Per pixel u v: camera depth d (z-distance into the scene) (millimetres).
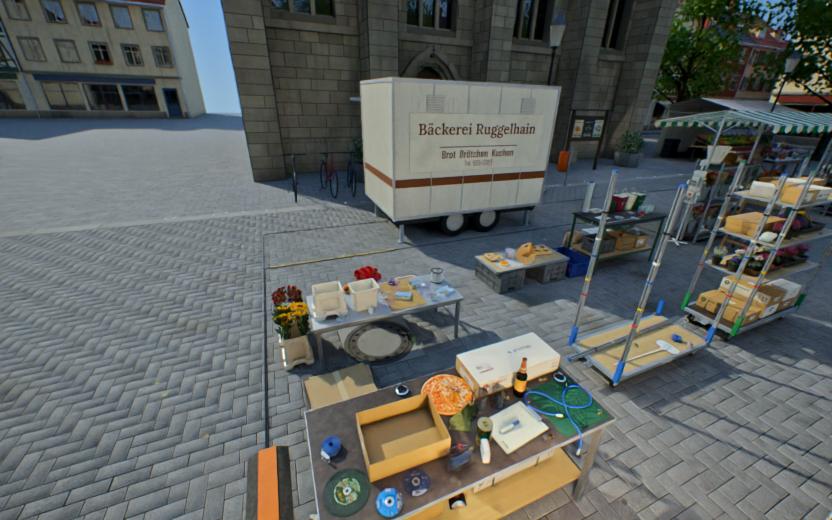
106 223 6636
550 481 2139
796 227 3378
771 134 10984
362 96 6546
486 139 5915
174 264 5155
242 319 3946
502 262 4688
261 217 7211
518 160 6356
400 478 1578
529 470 2199
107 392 2944
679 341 3450
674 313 4316
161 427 2652
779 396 3114
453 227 6445
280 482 2265
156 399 2891
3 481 2257
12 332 3630
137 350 3426
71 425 2646
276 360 3353
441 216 6277
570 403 1998
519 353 2191
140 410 2787
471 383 2032
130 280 4690
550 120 6304
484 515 1953
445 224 6328
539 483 2126
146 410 2788
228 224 6785
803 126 5457
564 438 1790
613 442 2644
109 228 6402
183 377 3126
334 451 1655
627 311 4334
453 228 6454
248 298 4353
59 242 5762
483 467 1636
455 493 1534
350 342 3631
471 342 3685
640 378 3270
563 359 3483
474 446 1734
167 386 3022
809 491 2346
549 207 8511
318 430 1792
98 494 2206
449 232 6435
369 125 6392
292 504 2177
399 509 1453
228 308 4144
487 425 1707
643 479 2388
